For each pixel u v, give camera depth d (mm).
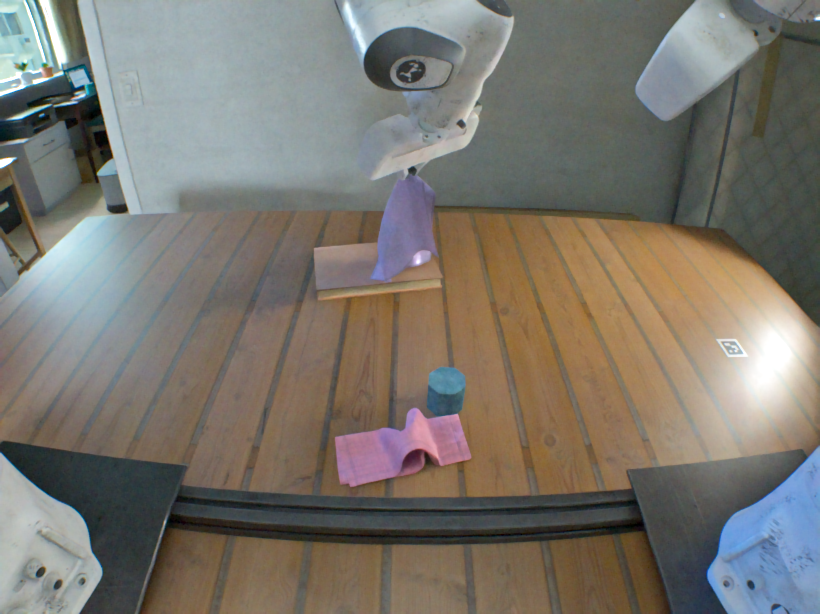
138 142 1375
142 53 1196
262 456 560
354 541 469
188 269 902
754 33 261
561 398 653
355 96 1332
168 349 709
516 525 455
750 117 1108
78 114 3097
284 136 1400
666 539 427
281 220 1081
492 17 434
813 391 655
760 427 599
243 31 1190
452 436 587
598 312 822
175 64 1230
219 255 947
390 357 715
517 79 1307
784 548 322
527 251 992
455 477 547
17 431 548
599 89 1320
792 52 1009
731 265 990
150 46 1186
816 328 800
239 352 711
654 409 635
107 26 1130
